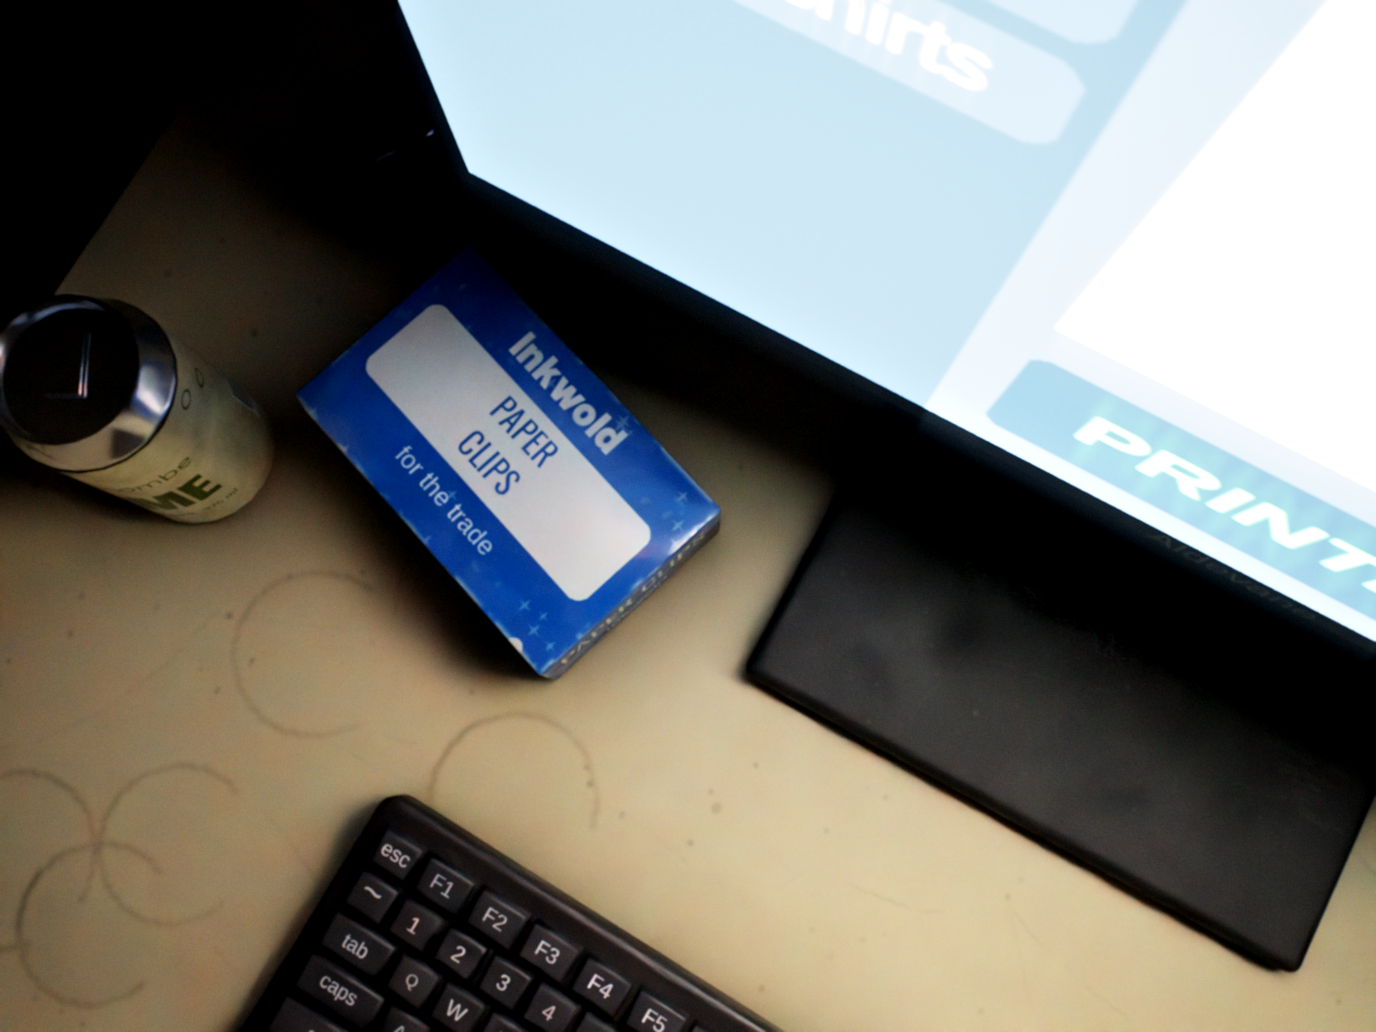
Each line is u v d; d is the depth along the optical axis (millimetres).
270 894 509
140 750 521
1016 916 504
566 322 554
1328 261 220
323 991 481
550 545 484
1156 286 258
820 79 251
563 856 510
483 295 505
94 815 516
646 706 522
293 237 564
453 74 346
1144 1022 496
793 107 267
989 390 357
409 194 567
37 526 539
